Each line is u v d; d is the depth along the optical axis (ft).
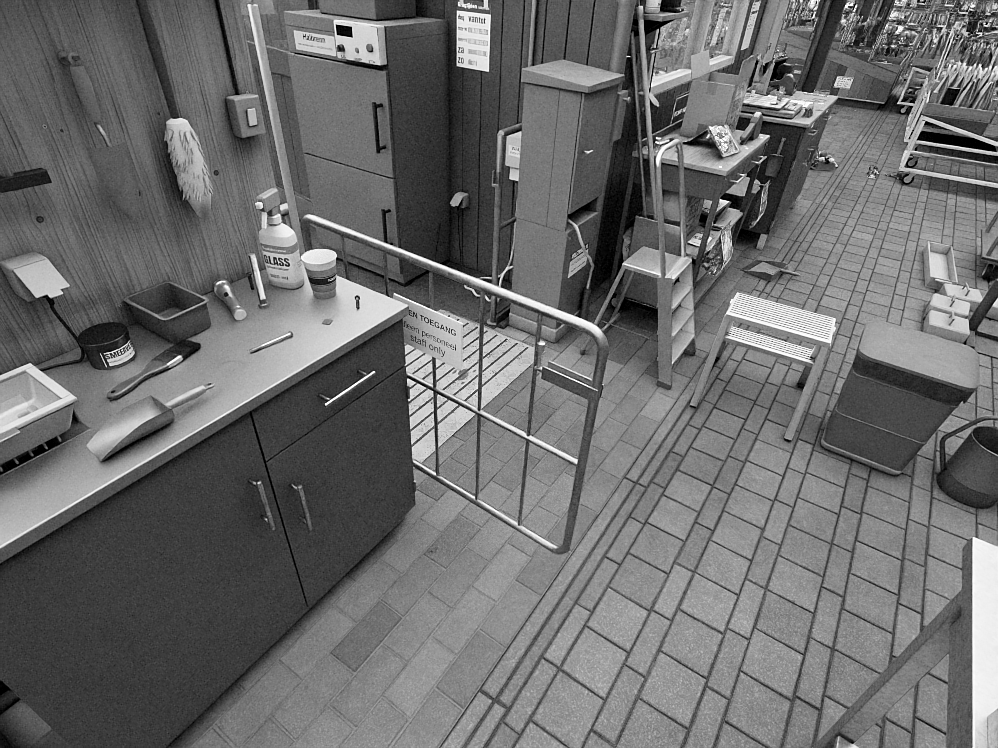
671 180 9.058
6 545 2.934
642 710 5.189
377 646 5.566
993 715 2.529
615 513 7.010
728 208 11.243
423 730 4.985
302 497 4.624
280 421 4.295
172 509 3.770
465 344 9.745
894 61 26.461
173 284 4.636
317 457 4.816
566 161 8.171
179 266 4.719
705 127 9.760
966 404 9.016
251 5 4.476
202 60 4.278
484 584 6.139
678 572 6.360
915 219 15.479
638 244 9.622
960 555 6.706
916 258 13.421
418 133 10.044
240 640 4.873
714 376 9.353
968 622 2.971
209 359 4.254
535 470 7.510
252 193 5.025
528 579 6.209
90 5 3.612
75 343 4.274
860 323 10.927
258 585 4.798
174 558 3.939
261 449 4.255
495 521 6.818
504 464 7.575
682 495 7.268
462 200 11.131
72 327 4.216
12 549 2.965
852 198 16.673
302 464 4.689
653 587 6.198
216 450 3.891
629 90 9.395
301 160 12.569
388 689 5.249
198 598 4.273
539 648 5.606
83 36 3.640
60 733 3.701
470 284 4.805
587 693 5.284
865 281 12.360
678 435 8.180
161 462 3.509
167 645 4.190
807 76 24.049
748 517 7.025
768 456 7.895
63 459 3.404
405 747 4.876
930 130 21.888
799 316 7.736
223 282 4.906
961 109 16.264
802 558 6.578
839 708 5.275
